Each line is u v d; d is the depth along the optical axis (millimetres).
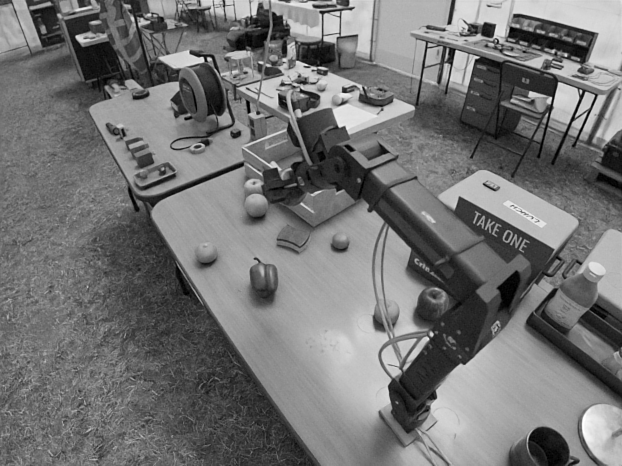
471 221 968
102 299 1753
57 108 3826
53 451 1192
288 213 1146
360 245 1032
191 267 971
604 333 766
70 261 1975
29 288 1801
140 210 2343
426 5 3739
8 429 1235
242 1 6682
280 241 1024
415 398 555
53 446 1206
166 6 7723
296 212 1138
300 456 1228
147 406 1359
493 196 1324
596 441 585
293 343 794
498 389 696
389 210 413
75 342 1573
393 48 4382
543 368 725
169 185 1278
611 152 2390
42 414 1283
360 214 1139
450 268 365
